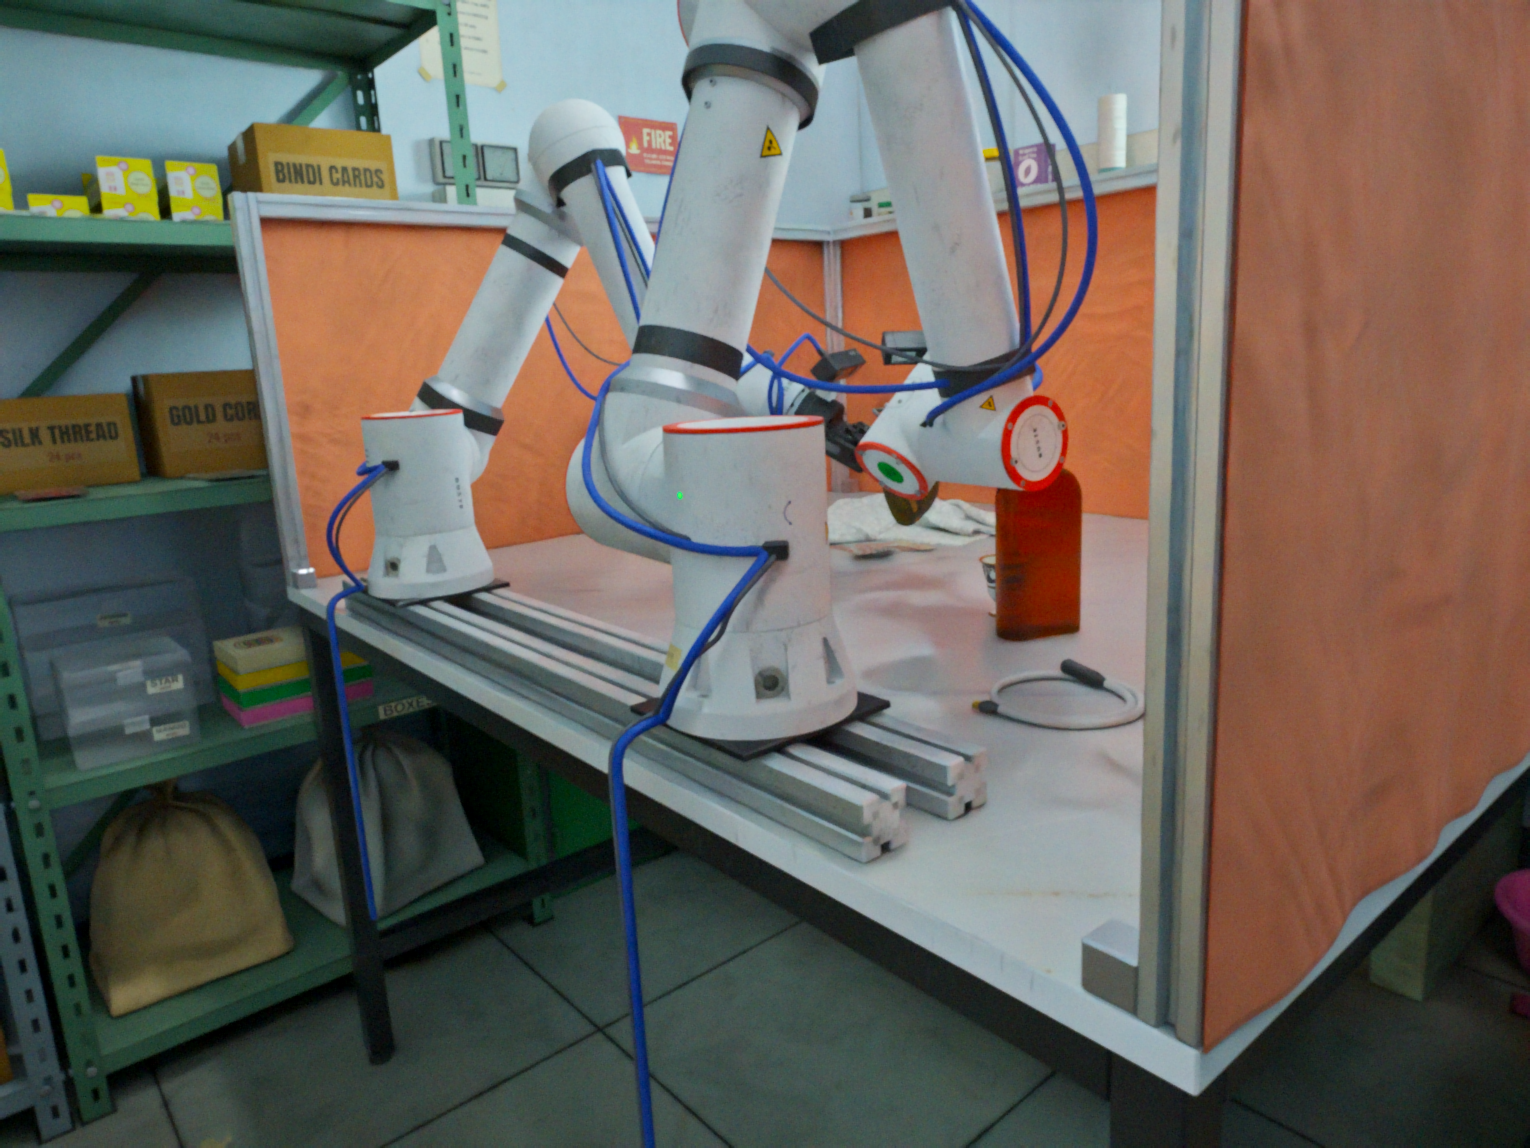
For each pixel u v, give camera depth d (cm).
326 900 196.1
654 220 182.8
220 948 176.8
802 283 211.6
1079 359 174.3
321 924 192.1
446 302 163.5
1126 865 58.7
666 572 147.0
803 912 65.4
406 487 116.6
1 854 145.6
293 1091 161.7
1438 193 47.9
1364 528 46.5
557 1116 153.4
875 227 200.5
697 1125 150.1
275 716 172.5
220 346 197.8
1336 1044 160.1
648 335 80.8
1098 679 88.0
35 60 174.0
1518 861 203.4
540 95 234.9
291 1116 156.2
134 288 185.5
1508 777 70.7
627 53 248.4
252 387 180.7
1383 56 41.5
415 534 117.7
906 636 107.9
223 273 194.1
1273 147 36.7
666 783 74.3
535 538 178.8
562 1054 167.1
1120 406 169.6
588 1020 175.5
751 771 67.7
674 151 259.8
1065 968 49.4
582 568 153.1
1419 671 53.7
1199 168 37.6
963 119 74.5
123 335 187.1
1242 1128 144.2
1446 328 50.1
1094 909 54.3
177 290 191.9
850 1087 156.2
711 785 71.8
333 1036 174.7
